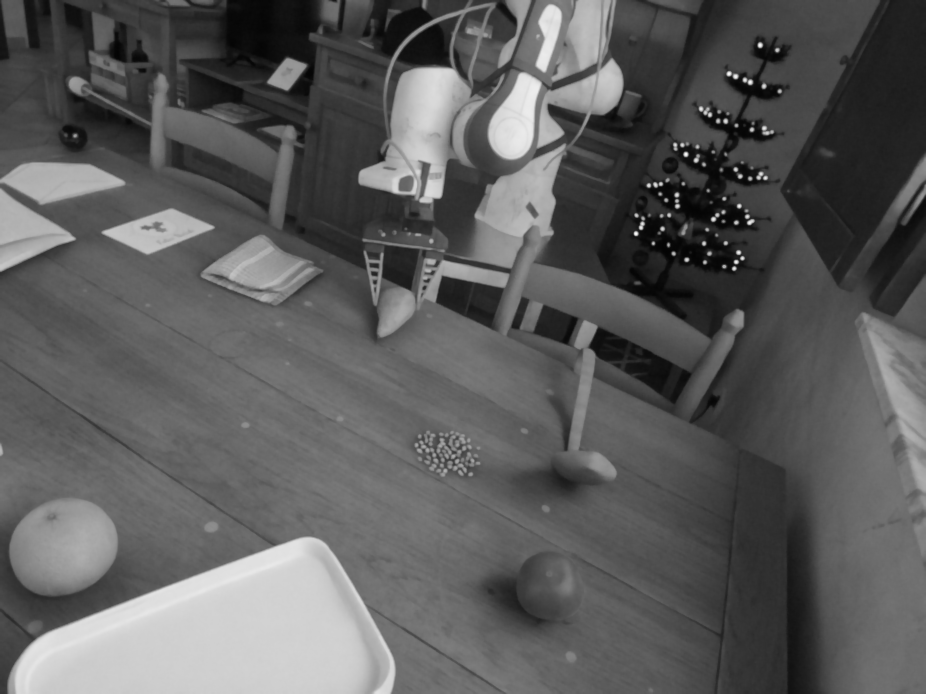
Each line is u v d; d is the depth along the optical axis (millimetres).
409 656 494
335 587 457
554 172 1246
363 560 560
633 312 926
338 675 403
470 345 916
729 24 1985
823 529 754
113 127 3327
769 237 2214
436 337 912
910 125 845
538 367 911
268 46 2604
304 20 2471
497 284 1173
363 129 2258
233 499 582
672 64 2105
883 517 628
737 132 1723
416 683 477
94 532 450
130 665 375
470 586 564
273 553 456
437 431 736
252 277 893
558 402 847
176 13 2503
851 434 806
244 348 780
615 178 1933
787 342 1380
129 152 3085
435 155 814
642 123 2225
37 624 442
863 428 778
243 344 786
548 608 515
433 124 793
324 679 398
